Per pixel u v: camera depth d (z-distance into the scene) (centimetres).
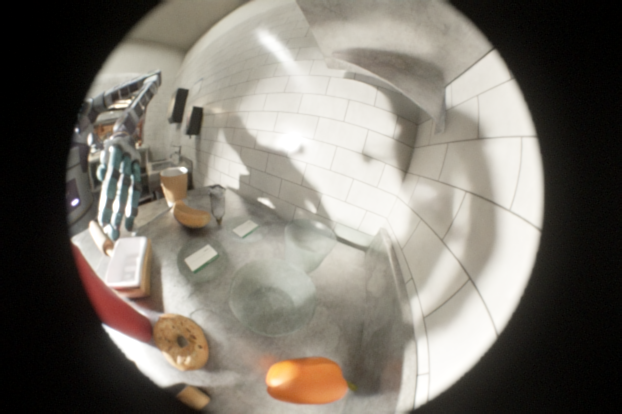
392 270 16.3
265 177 47.0
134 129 11.4
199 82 50.5
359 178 35.1
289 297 17.9
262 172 46.9
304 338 11.0
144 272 6.2
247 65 36.2
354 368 5.5
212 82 46.0
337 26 8.3
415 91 13.4
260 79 36.6
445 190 12.0
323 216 42.4
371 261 26.6
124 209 7.1
